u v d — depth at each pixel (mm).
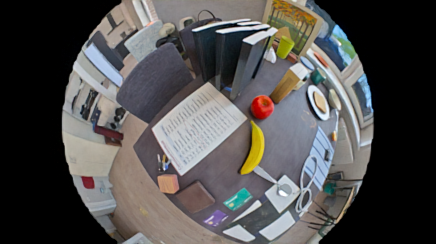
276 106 322
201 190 238
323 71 295
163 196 857
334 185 469
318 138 272
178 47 905
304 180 231
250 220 207
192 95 347
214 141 297
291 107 319
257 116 285
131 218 619
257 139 259
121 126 1140
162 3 388
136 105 353
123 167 952
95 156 507
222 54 190
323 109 282
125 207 696
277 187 240
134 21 996
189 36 426
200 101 338
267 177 248
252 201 234
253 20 400
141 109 388
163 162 279
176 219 750
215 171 272
